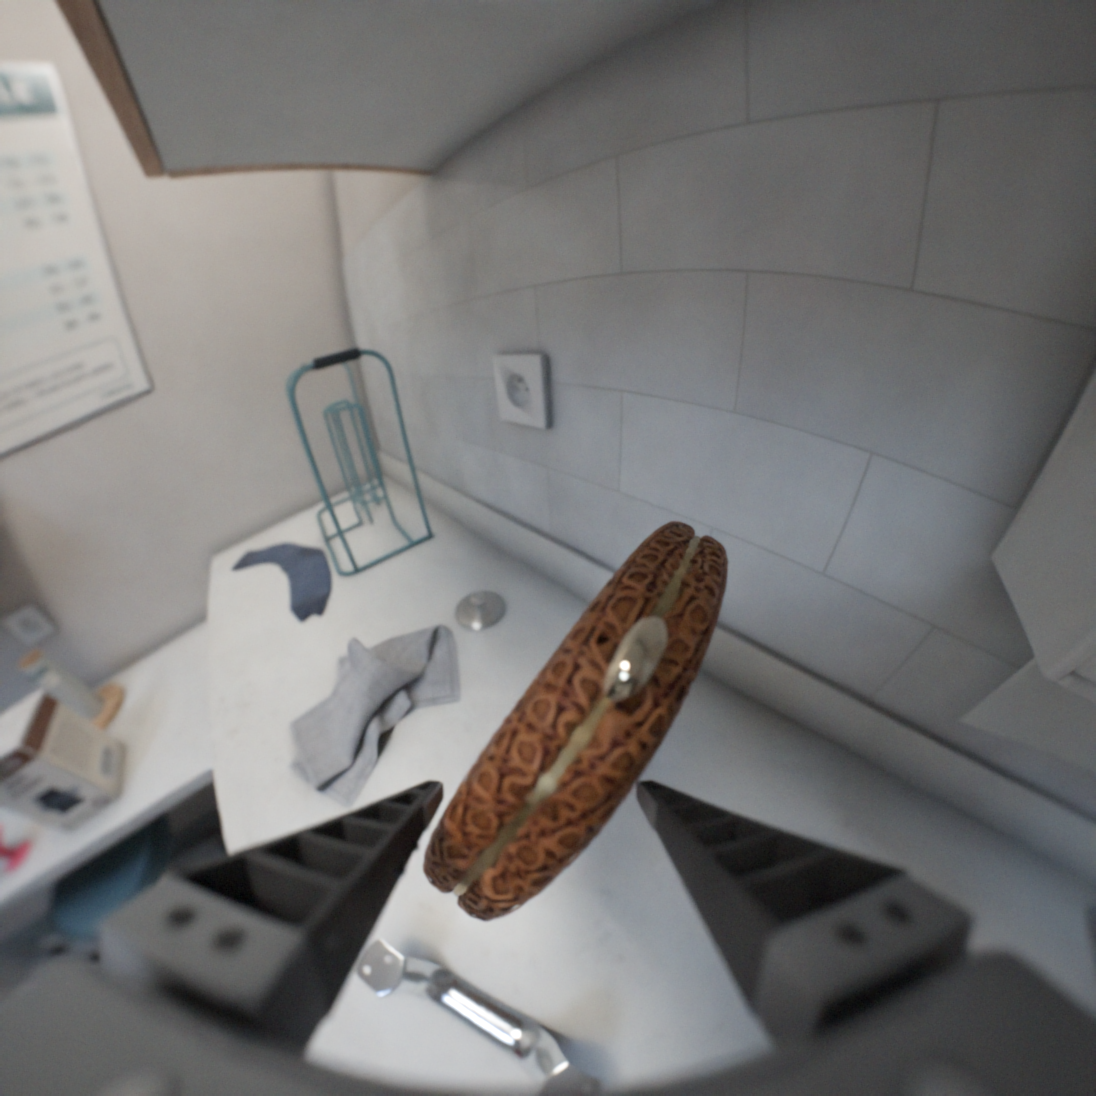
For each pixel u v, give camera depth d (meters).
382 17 0.070
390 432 0.725
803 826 0.189
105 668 0.422
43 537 0.292
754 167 0.119
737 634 0.297
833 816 0.187
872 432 0.152
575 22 0.089
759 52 0.073
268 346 0.541
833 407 0.165
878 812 0.175
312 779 0.236
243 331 0.489
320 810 0.225
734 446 0.229
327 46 0.078
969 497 0.117
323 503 0.764
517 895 0.066
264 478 0.645
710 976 0.116
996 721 0.096
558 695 0.089
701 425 0.241
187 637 0.560
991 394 0.090
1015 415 0.084
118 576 0.429
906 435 0.136
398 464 0.749
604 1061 0.081
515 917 0.166
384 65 0.105
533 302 0.293
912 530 0.152
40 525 0.284
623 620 0.103
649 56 0.103
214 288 0.406
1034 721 0.079
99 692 0.380
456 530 0.613
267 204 0.393
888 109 0.058
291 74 0.088
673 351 0.227
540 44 0.106
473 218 0.282
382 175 0.346
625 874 0.189
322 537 0.591
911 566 0.158
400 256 0.402
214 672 0.343
